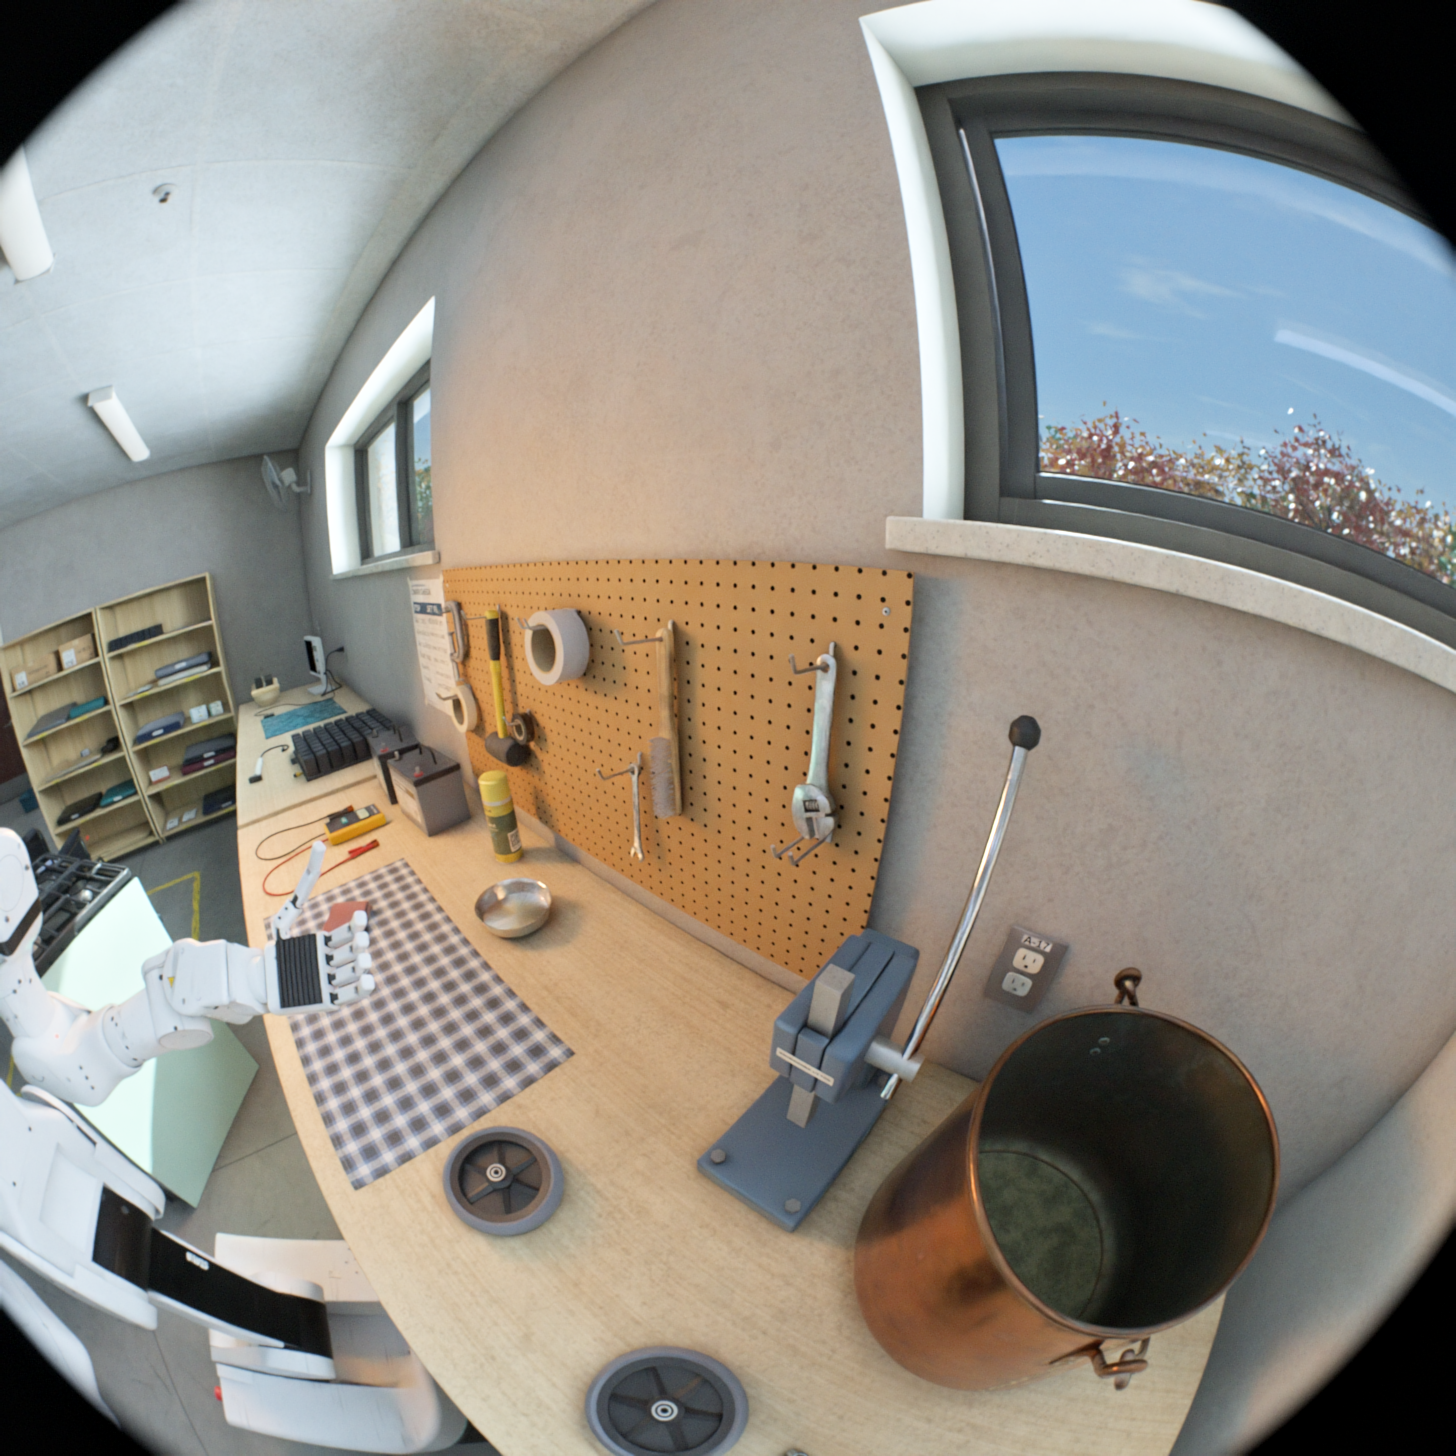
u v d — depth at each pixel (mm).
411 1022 641
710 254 448
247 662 3037
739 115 324
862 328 386
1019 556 355
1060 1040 347
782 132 313
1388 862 150
